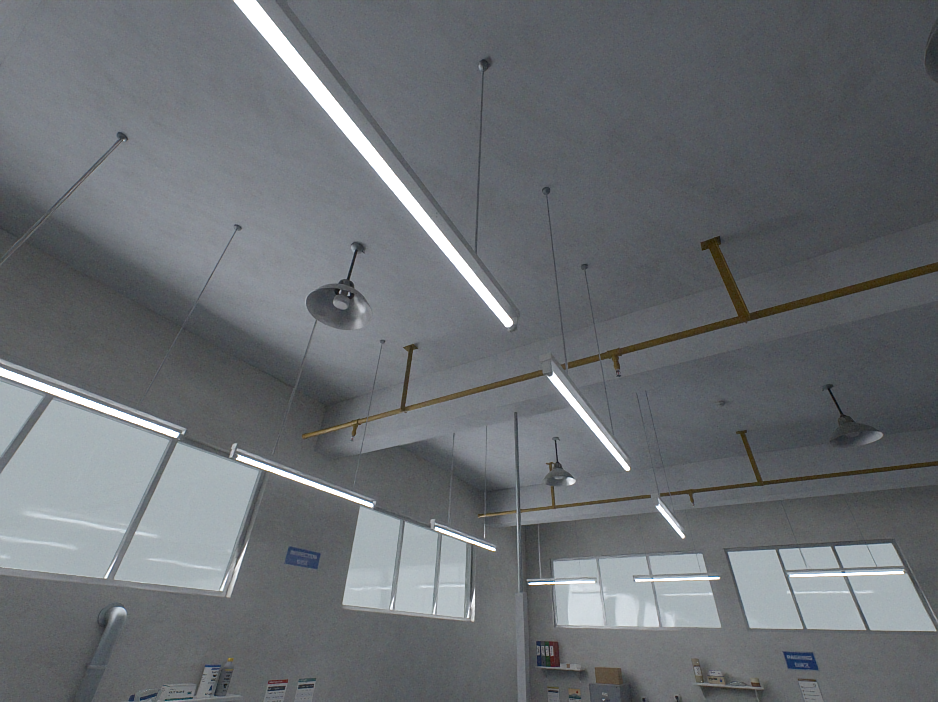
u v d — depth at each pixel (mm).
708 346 2969
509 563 7828
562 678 7115
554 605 7815
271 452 4240
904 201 2531
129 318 3460
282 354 4133
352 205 2677
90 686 2571
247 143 2358
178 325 3787
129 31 1933
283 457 4342
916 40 1868
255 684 3531
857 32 1851
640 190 2525
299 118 2235
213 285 3337
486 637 6562
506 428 5404
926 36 1855
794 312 2784
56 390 1802
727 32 1866
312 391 4743
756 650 6075
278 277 3239
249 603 3665
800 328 2714
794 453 5600
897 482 4947
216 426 3835
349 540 4783
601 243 2868
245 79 2085
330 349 4034
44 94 2174
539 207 2646
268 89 2121
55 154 2450
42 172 2550
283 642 3827
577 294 3293
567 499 6870
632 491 6413
